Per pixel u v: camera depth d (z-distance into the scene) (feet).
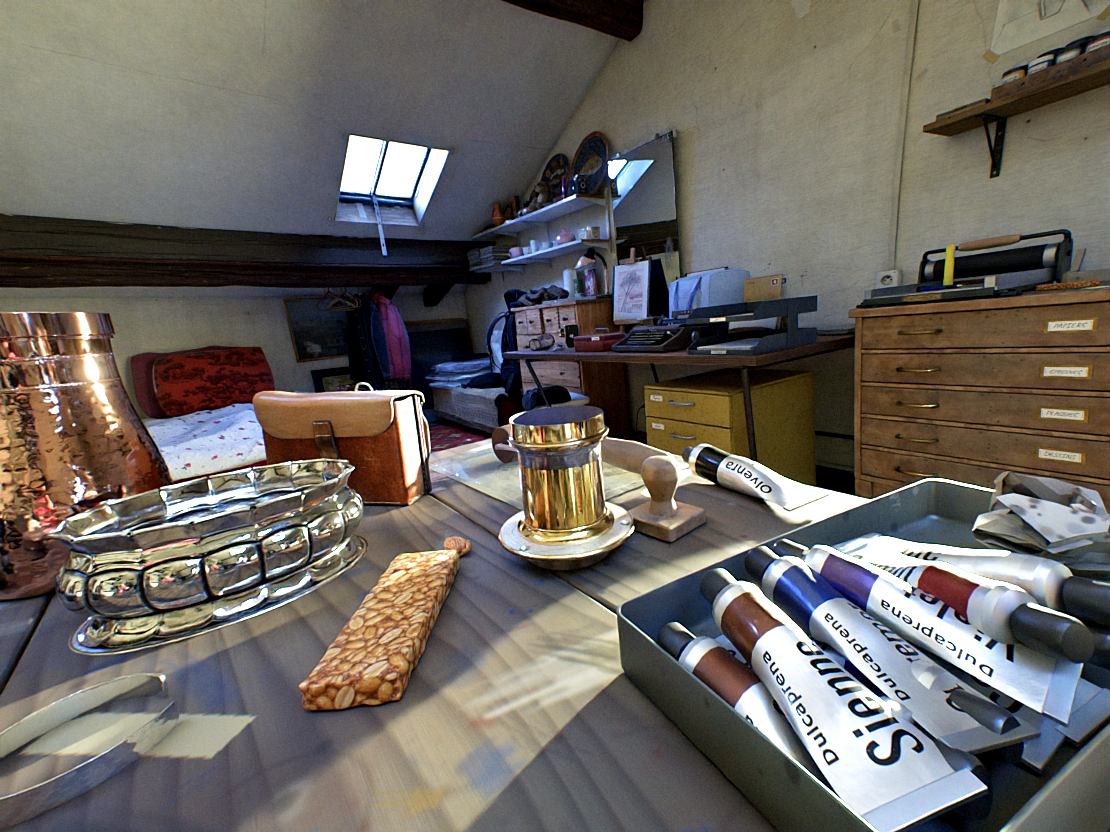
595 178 10.932
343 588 1.130
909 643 0.744
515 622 0.935
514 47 9.448
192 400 12.249
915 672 0.646
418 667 0.849
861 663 0.648
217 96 8.706
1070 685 0.650
